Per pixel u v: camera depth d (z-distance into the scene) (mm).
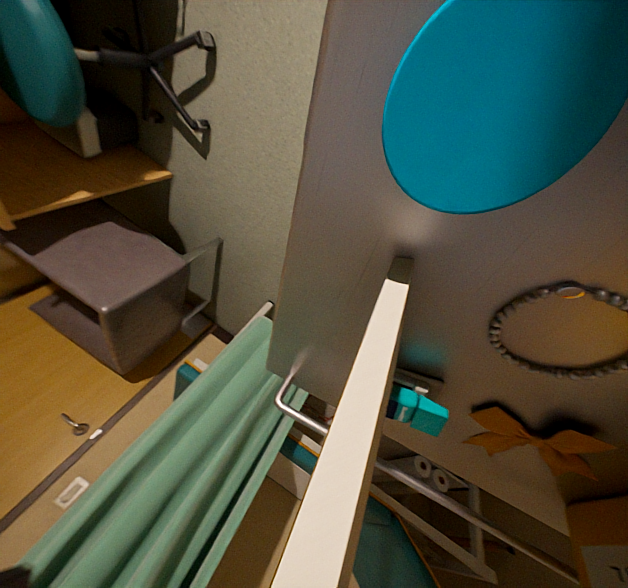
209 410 853
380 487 1865
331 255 174
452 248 138
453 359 181
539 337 146
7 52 642
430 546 1749
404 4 95
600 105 67
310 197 156
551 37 64
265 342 1118
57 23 603
